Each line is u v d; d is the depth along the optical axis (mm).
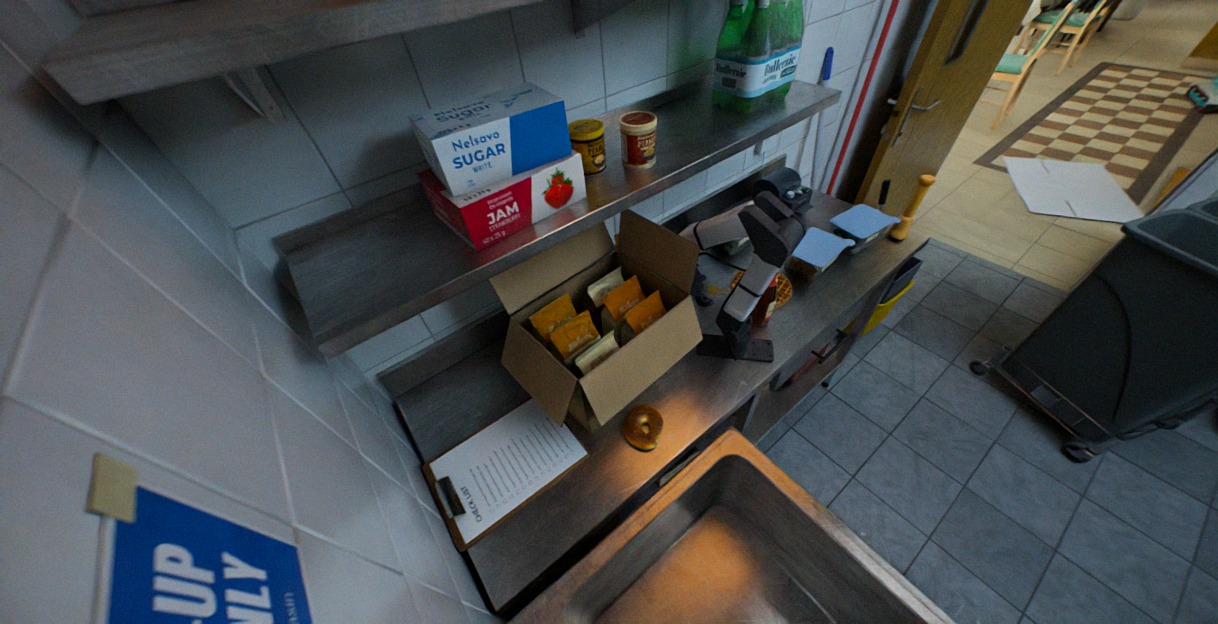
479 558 777
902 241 1329
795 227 763
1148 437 1728
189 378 317
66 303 247
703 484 905
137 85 336
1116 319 1436
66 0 456
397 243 710
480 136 602
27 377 197
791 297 1191
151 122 544
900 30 1640
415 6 419
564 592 730
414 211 780
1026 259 2518
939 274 2482
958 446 1759
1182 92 3951
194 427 289
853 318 1294
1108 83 4214
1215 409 1791
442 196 652
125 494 205
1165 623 1320
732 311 947
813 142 1702
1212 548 1448
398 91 697
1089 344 1528
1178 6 5859
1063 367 1628
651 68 994
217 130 587
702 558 998
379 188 762
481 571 762
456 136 584
